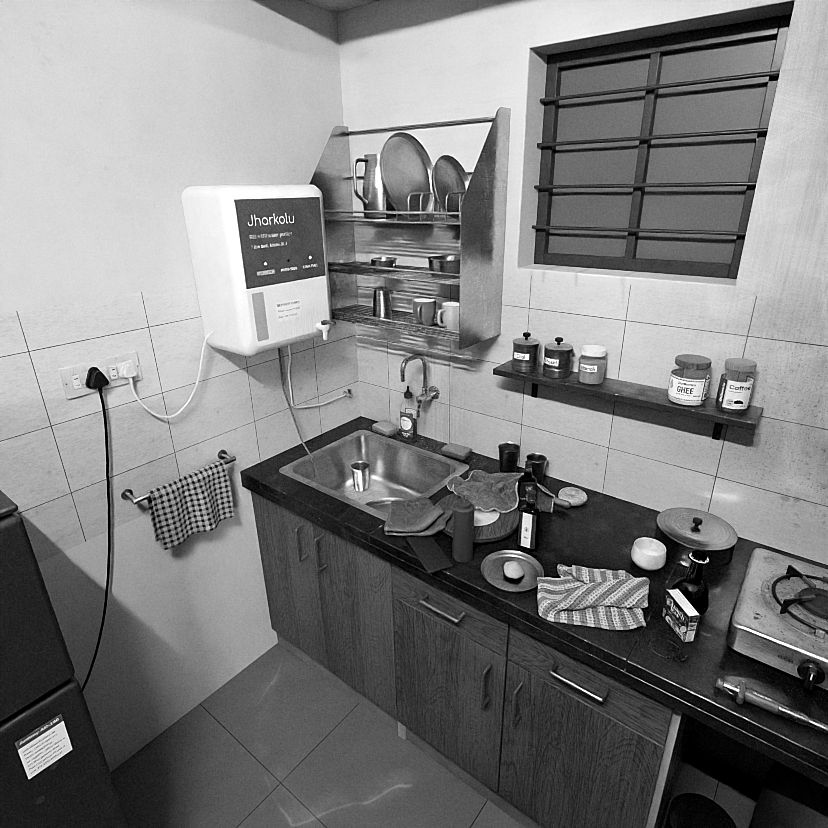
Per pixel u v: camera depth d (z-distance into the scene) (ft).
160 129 4.710
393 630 5.416
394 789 5.551
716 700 3.362
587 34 4.436
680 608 3.790
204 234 4.905
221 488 5.778
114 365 4.822
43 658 2.969
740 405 4.316
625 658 3.671
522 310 5.582
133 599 5.519
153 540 5.547
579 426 5.586
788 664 3.409
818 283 3.999
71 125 4.191
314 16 5.657
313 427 6.995
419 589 4.941
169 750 5.977
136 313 4.900
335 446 6.785
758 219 4.106
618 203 5.109
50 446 4.585
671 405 4.544
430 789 5.546
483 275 5.274
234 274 4.845
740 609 3.666
